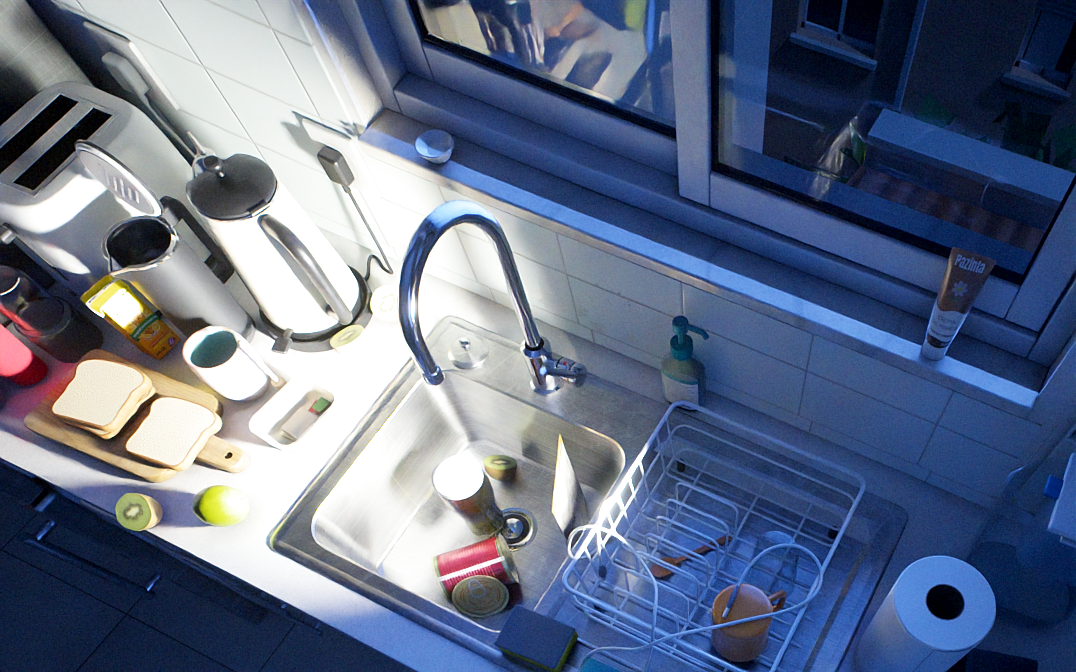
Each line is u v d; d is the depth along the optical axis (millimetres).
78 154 899
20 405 1076
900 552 1011
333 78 892
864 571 998
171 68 1023
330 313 1063
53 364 1101
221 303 1052
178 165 1073
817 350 909
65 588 1947
